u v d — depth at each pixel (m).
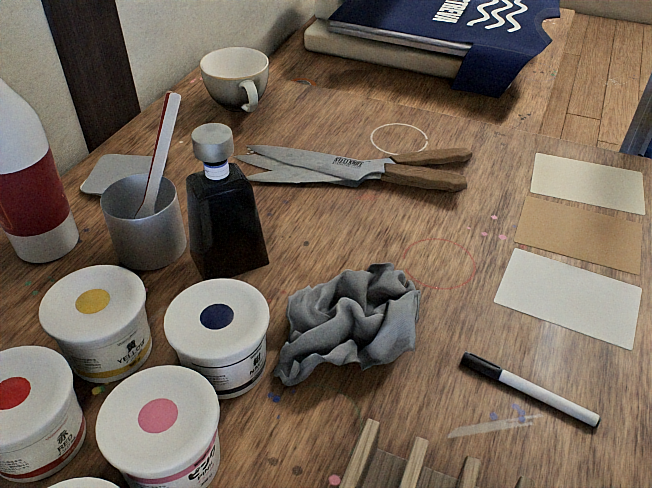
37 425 0.470
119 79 0.893
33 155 0.621
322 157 0.853
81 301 0.565
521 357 0.617
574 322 0.651
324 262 0.715
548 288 0.687
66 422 0.503
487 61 1.118
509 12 1.242
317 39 1.310
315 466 0.529
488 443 0.547
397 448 0.543
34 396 0.491
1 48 0.697
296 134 0.917
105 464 0.528
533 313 0.660
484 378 0.598
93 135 0.873
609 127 2.430
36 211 0.657
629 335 0.639
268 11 1.281
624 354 0.622
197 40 1.064
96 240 0.739
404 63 1.266
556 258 0.725
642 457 0.539
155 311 0.657
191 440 0.462
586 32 3.093
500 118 1.146
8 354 0.519
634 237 0.752
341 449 0.541
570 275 0.703
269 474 0.523
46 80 0.772
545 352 0.622
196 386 0.498
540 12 1.252
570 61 2.853
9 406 0.483
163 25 0.963
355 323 0.617
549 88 1.234
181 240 0.711
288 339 0.620
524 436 0.553
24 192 0.635
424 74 1.272
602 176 0.845
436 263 0.716
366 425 0.493
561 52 1.355
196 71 1.060
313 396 0.581
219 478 0.520
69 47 0.785
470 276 0.701
